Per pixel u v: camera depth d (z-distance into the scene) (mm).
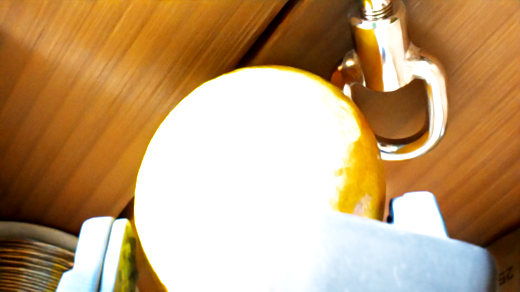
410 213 200
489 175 268
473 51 240
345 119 210
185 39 242
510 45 238
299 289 77
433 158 265
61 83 254
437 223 195
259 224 185
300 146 195
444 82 232
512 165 266
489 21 234
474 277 78
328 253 77
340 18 236
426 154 264
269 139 195
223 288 185
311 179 192
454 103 252
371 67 226
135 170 274
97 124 263
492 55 241
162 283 196
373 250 78
